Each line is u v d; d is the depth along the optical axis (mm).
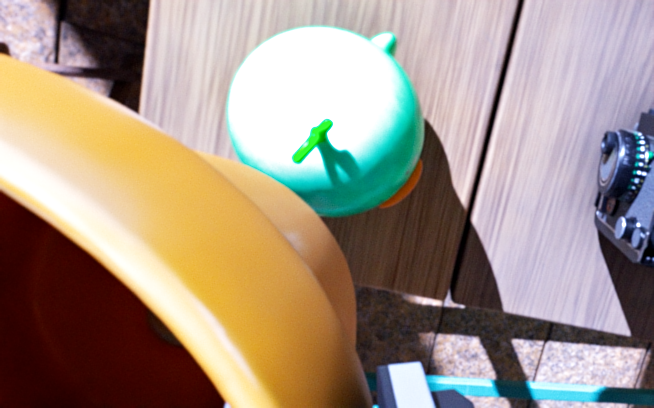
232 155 450
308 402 89
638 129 482
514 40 469
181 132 440
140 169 86
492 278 513
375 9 441
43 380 193
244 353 79
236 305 83
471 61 463
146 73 426
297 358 90
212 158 160
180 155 98
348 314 169
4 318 185
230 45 430
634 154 416
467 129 476
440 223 492
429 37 453
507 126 481
